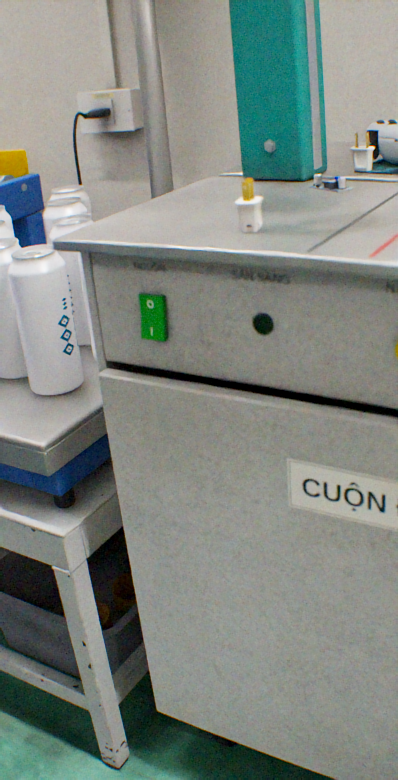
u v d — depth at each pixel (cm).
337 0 108.6
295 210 72.0
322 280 61.1
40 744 109.7
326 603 73.3
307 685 79.8
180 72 127.1
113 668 114.8
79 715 114.5
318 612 74.4
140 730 111.1
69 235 71.0
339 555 69.9
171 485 77.1
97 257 71.8
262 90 81.4
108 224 73.4
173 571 82.7
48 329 88.0
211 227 68.6
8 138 152.5
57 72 139.6
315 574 72.4
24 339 89.4
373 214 68.5
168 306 70.1
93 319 75.4
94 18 130.5
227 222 69.8
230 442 70.8
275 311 64.5
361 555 68.6
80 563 89.2
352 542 68.5
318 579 72.5
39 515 89.6
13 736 111.3
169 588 84.3
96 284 73.3
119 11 127.5
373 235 62.0
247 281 64.7
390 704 74.9
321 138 85.8
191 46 123.9
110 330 74.9
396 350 59.6
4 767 106.0
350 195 76.3
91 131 137.0
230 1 78.6
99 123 134.8
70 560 87.4
